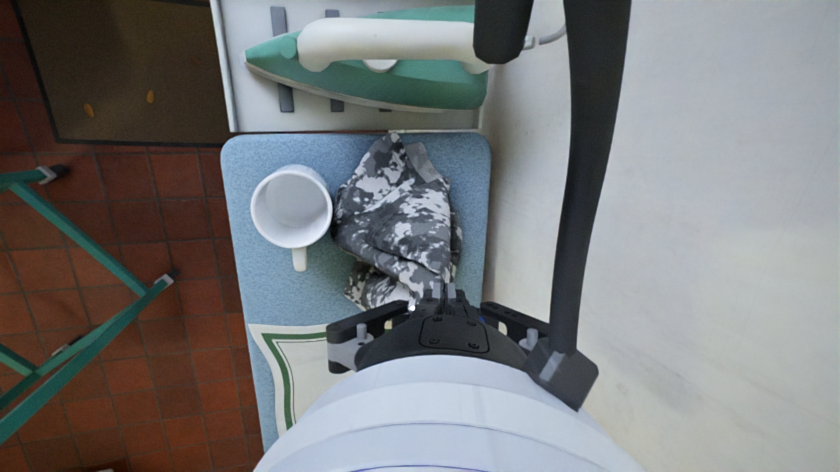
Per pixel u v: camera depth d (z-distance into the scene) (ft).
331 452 0.190
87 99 3.634
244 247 1.483
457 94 1.306
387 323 1.706
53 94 3.580
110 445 4.829
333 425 0.214
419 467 0.164
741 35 0.746
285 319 1.611
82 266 4.104
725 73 0.772
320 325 1.647
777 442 0.736
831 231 0.638
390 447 0.180
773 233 0.708
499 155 1.752
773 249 0.710
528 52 1.456
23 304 4.120
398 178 1.456
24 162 3.722
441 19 1.205
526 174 1.527
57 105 3.610
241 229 1.459
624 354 1.070
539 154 1.425
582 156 0.186
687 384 0.891
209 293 4.456
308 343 1.664
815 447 0.686
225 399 4.937
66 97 3.603
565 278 0.240
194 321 4.529
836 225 0.633
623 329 1.067
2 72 3.492
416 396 0.218
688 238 0.861
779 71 0.692
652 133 0.935
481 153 1.545
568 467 0.174
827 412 0.665
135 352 4.512
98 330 3.693
